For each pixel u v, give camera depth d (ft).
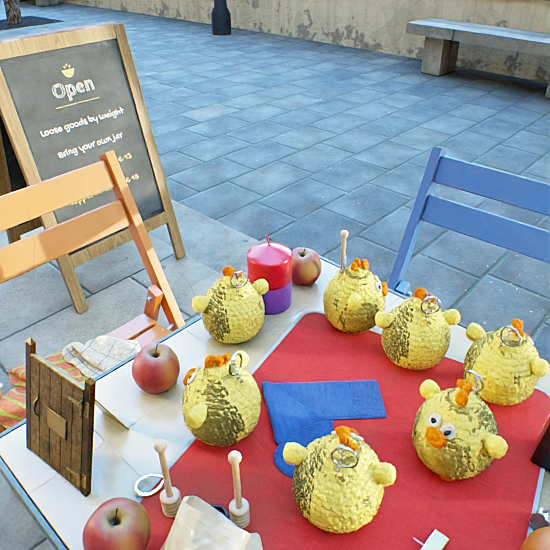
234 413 1.860
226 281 2.368
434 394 1.882
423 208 3.818
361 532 1.714
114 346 3.567
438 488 1.850
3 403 3.046
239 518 1.687
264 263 2.527
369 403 2.172
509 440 2.022
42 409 1.869
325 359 2.400
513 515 1.760
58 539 1.693
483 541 1.685
